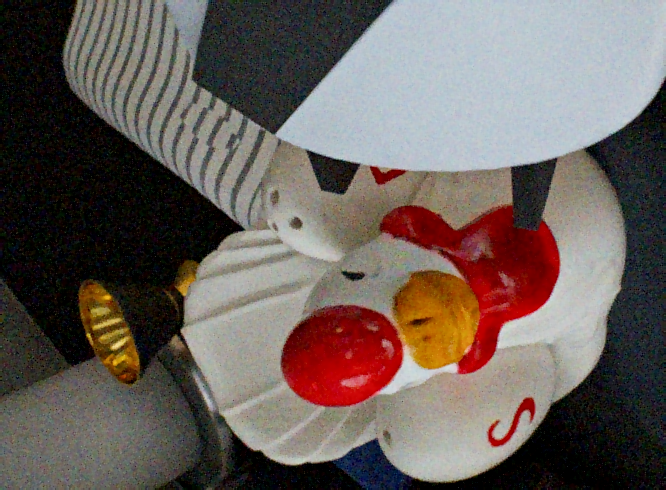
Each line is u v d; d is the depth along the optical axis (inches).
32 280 22.69
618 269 7.00
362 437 7.84
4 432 12.29
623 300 7.88
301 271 8.38
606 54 2.53
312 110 2.99
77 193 17.75
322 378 4.79
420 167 3.16
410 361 5.07
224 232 13.21
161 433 14.46
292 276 8.29
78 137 16.89
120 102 13.43
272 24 2.22
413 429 6.42
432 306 4.87
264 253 8.12
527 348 7.17
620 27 2.46
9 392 20.25
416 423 6.43
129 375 12.94
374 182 6.81
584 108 2.73
